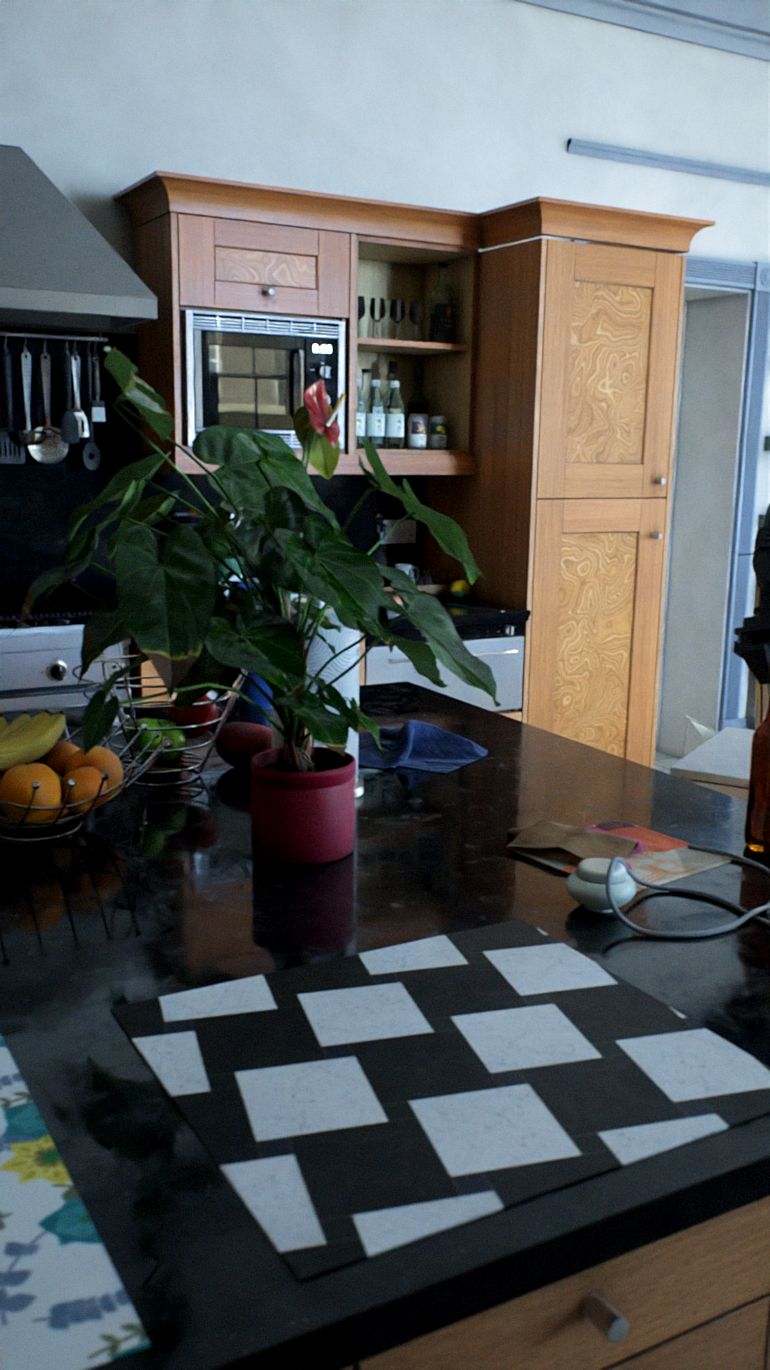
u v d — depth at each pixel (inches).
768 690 210.83
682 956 49.09
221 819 65.80
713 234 192.09
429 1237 31.40
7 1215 31.92
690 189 188.15
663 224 151.96
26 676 126.24
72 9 139.14
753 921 52.89
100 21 140.87
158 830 63.75
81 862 58.72
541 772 76.53
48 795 59.19
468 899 54.82
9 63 136.90
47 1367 26.75
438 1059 40.32
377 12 157.45
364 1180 33.64
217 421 142.12
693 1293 36.93
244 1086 38.42
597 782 74.47
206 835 63.08
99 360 147.17
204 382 140.46
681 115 184.67
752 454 204.23
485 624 151.10
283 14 151.37
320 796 58.15
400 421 158.36
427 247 152.62
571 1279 34.10
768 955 49.35
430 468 157.86
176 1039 41.36
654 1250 35.65
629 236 150.80
